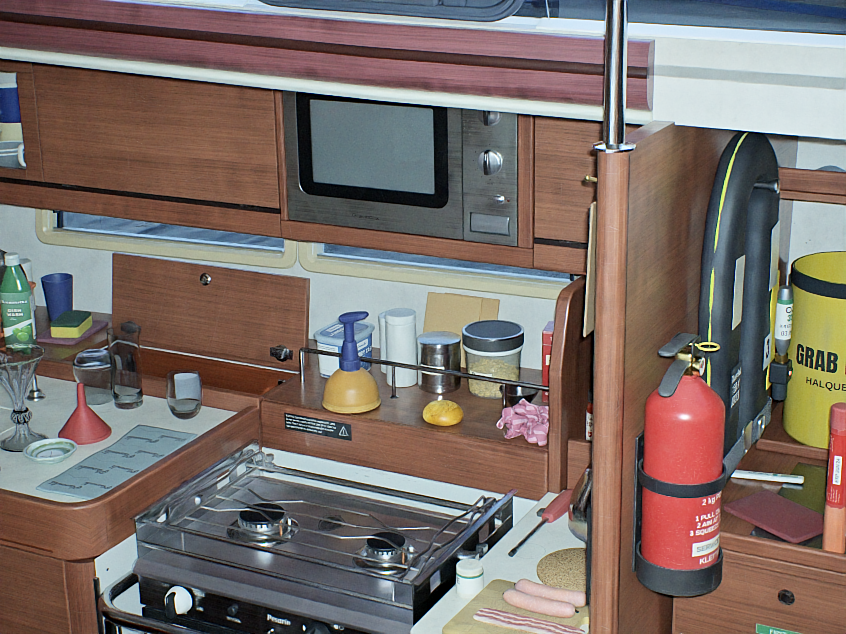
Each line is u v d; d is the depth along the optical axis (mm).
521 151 2651
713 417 2026
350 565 2532
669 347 1973
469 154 2704
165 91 2975
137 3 2388
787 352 2619
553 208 2656
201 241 3368
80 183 3144
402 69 2209
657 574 2096
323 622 2398
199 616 2521
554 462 2654
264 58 2307
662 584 2096
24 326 3227
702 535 2074
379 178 2815
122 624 2457
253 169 2931
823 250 2768
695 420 2017
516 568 2410
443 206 2760
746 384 2419
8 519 2572
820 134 1991
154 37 2382
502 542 2498
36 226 3498
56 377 3163
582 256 2657
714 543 2094
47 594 2589
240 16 2309
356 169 2833
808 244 2778
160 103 2989
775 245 2392
